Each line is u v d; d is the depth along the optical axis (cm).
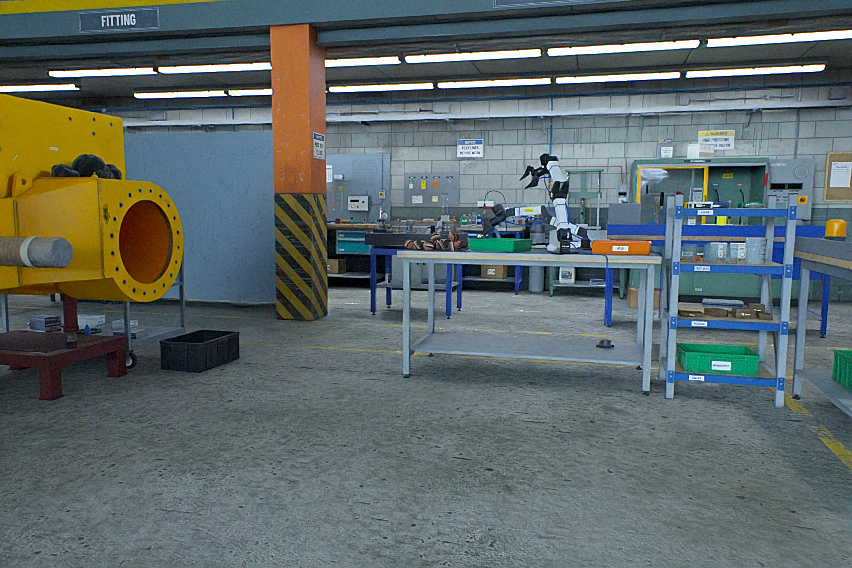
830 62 798.4
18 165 340.2
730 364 395.2
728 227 608.1
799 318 399.0
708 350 423.8
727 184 863.9
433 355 512.3
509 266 945.4
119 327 503.9
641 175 887.9
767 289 424.4
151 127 1060.4
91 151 387.6
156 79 922.2
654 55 758.2
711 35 649.3
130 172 752.8
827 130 832.7
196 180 733.9
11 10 711.1
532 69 833.0
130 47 707.2
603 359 423.7
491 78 856.6
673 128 874.5
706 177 802.7
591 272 918.8
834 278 847.9
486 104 929.5
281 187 661.7
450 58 714.4
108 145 400.6
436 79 877.8
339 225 921.6
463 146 942.9
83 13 688.2
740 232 606.2
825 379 379.2
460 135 942.8
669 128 875.6
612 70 824.2
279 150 658.0
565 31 603.8
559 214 414.3
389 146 969.6
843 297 847.8
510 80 852.6
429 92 947.1
